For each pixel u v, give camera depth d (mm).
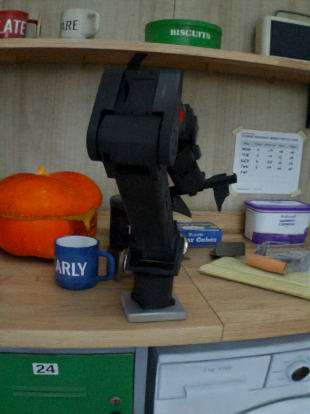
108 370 619
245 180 1138
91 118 407
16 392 600
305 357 733
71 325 578
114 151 403
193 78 1038
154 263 649
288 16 1036
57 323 580
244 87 1069
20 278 739
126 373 627
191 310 656
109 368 618
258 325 619
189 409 719
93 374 616
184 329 594
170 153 402
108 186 1071
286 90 1093
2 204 753
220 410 736
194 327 598
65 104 995
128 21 967
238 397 734
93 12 812
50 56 868
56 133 1010
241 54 826
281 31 934
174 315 612
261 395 745
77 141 1026
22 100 971
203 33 819
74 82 985
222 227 1143
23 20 800
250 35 1033
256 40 990
